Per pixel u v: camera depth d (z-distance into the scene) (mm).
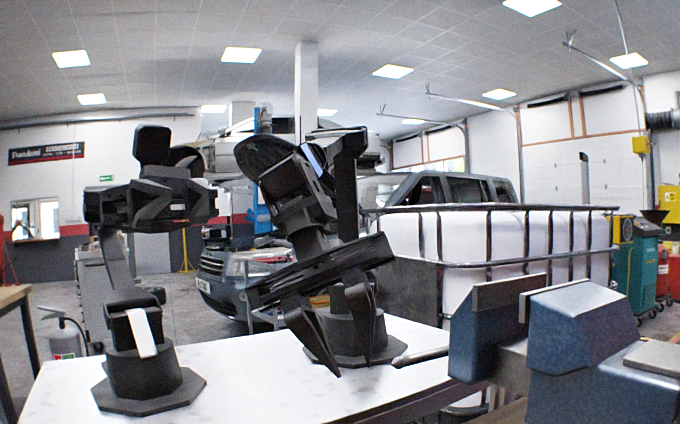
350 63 7042
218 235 9348
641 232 3288
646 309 3449
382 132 13873
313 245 400
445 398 665
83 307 2992
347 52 6483
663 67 5720
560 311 337
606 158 7506
